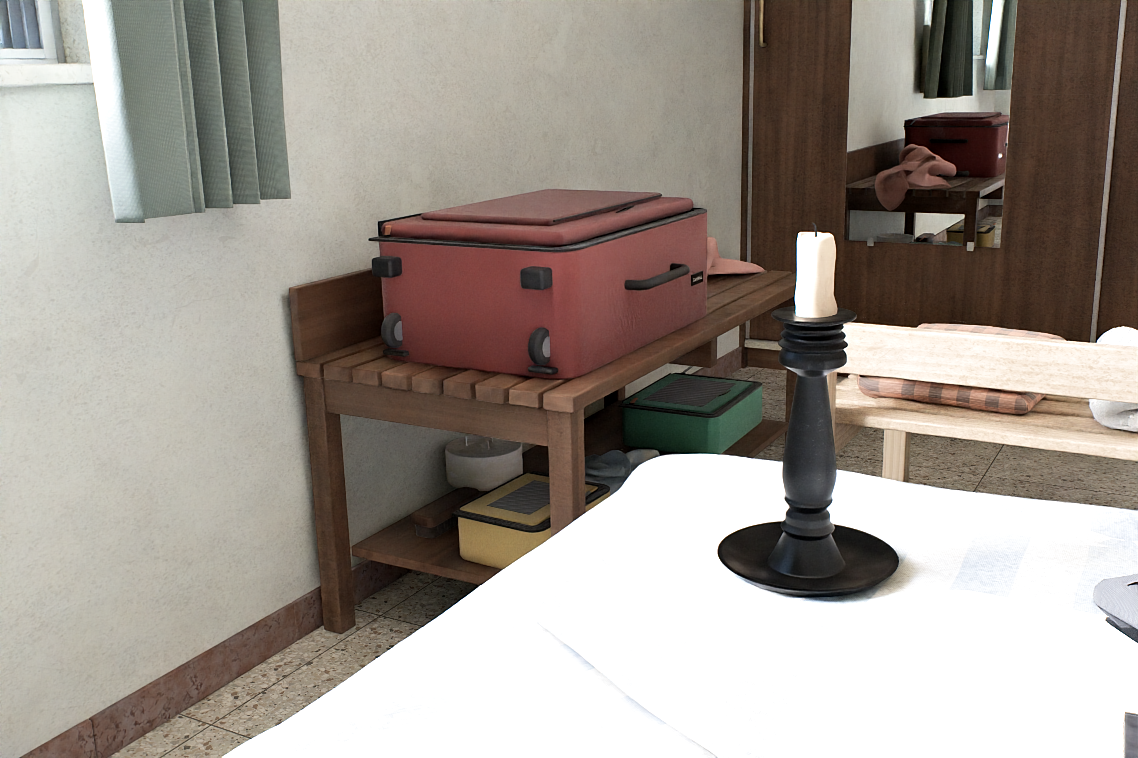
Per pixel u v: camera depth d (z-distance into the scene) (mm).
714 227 3412
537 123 2499
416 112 2131
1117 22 2975
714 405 2443
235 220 1773
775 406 3279
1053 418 1431
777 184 3511
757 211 3561
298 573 1982
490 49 2316
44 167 1480
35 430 1509
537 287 1675
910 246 3360
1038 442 1363
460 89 2243
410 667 896
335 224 1971
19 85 1418
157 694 1723
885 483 1257
